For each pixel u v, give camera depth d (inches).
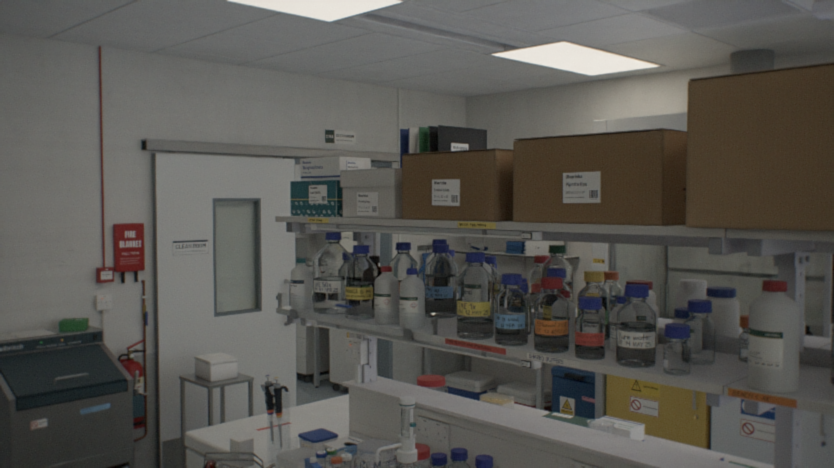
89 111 174.43
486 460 87.67
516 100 248.68
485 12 144.39
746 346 71.09
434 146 106.04
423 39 168.76
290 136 213.49
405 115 244.38
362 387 108.24
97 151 175.98
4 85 161.81
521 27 157.12
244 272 204.42
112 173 178.59
